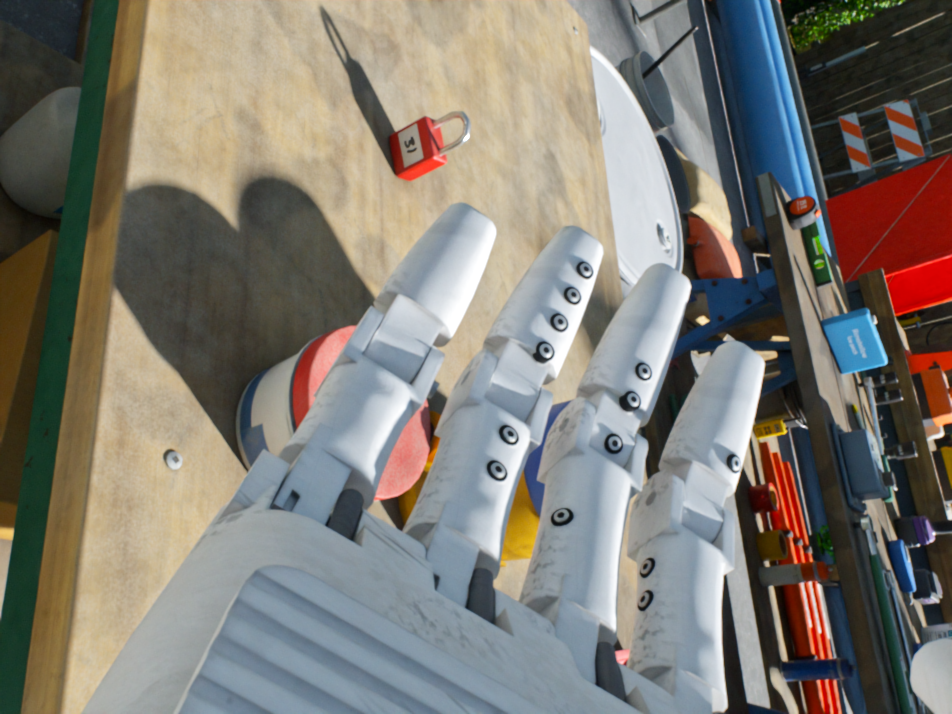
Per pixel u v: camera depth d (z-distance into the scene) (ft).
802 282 6.811
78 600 1.190
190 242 1.529
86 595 1.200
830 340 6.986
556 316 0.456
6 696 1.479
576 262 0.476
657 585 0.411
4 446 2.485
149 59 1.563
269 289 1.665
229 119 1.698
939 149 24.477
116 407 1.318
